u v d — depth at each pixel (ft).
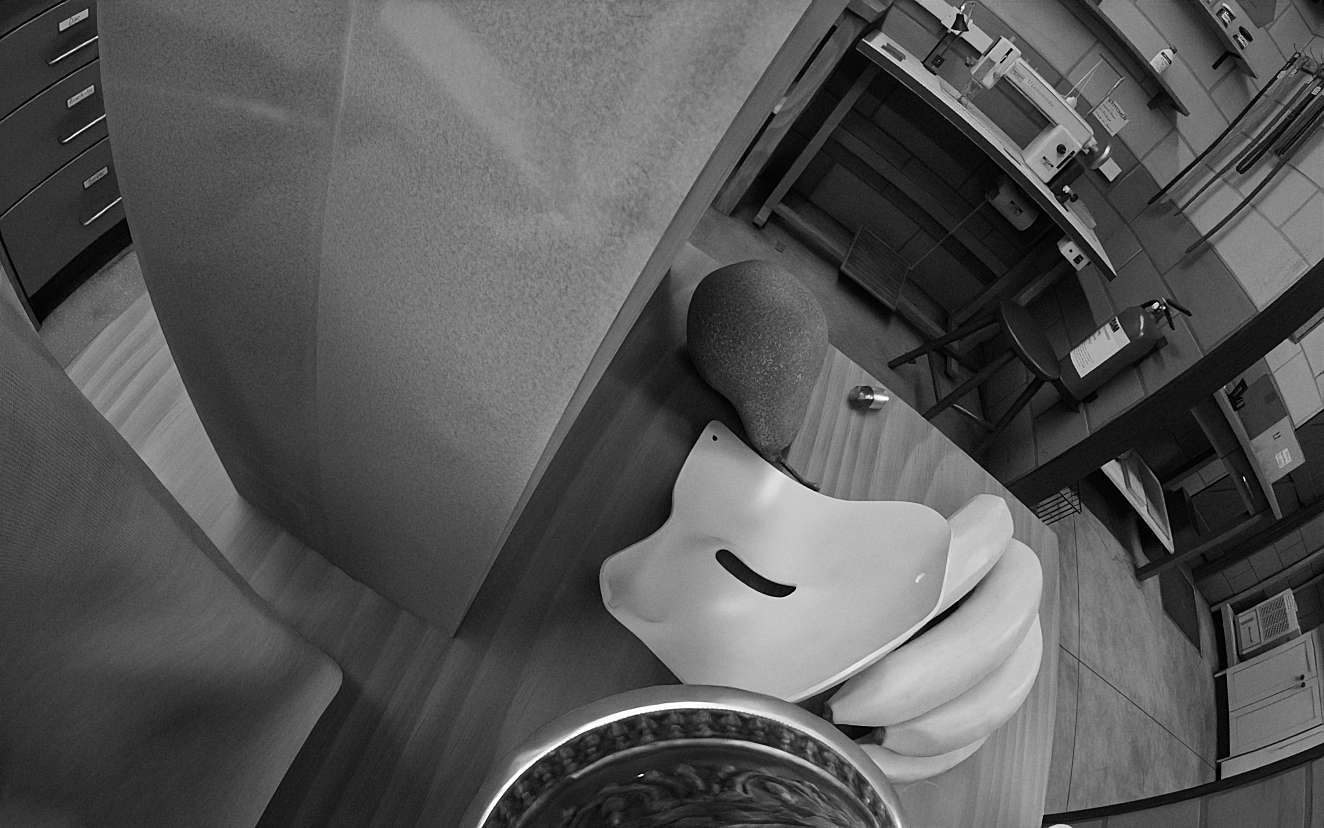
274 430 0.408
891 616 0.634
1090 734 4.782
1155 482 7.307
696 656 0.664
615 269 0.177
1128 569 7.009
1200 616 8.226
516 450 0.272
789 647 0.678
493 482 0.305
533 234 0.189
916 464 1.276
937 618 1.064
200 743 0.257
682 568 0.791
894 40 5.356
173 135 0.200
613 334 0.245
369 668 0.598
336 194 0.245
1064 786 4.228
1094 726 4.879
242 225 0.257
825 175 7.014
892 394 1.370
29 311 1.950
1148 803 2.090
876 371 5.916
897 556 0.737
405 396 0.295
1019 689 0.740
